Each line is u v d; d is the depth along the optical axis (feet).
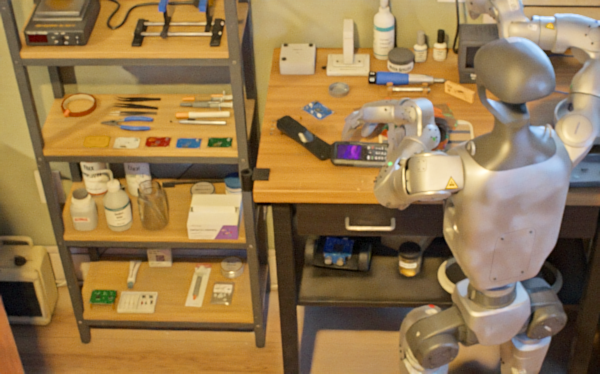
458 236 6.204
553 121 7.696
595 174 7.210
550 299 6.932
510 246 6.201
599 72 6.145
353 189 7.182
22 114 9.210
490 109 5.873
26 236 10.157
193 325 9.595
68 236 8.974
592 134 6.021
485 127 7.666
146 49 7.761
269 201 7.261
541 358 7.364
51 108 8.816
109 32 7.962
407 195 6.001
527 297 6.696
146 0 8.311
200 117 8.625
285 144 7.586
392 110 6.891
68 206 9.259
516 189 5.901
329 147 7.475
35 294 9.762
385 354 9.649
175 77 8.876
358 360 9.605
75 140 8.466
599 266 7.668
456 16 7.936
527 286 7.034
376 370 9.509
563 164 5.947
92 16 7.945
